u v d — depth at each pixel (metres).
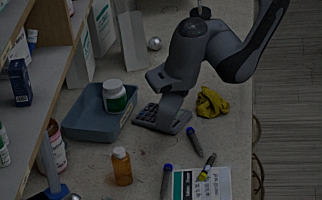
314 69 3.983
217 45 1.892
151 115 2.198
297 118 3.658
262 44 1.867
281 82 3.920
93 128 2.206
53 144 2.000
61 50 1.848
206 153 2.057
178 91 1.994
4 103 1.687
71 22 1.958
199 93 2.258
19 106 1.666
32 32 1.826
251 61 1.871
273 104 3.772
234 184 1.943
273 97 3.821
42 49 1.862
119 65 2.473
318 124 3.602
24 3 1.533
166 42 2.559
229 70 1.864
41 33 1.853
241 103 2.226
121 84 2.217
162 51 2.514
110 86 2.214
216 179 1.966
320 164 3.369
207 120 2.178
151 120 2.177
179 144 2.102
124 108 2.245
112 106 2.229
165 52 2.507
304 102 3.757
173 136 2.135
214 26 1.898
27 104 1.663
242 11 2.673
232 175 1.972
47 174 1.946
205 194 1.924
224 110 2.181
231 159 2.025
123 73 2.431
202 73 2.379
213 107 2.212
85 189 1.993
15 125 1.613
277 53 4.149
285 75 3.968
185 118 2.165
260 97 3.833
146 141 2.130
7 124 1.620
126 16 2.344
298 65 4.030
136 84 2.371
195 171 2.001
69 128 2.138
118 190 1.975
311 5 4.539
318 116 3.652
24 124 1.613
